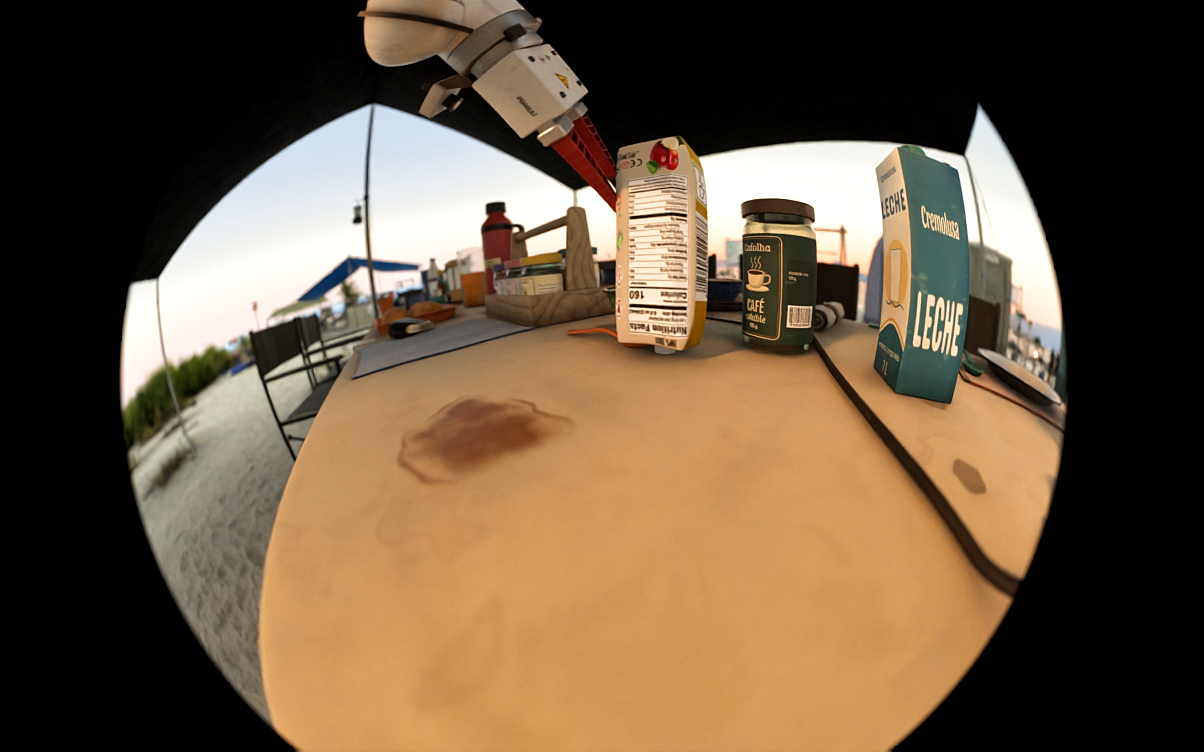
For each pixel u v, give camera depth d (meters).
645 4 0.544
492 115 1.824
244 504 0.744
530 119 0.165
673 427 0.158
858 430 0.126
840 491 0.090
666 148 0.198
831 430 0.132
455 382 0.249
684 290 0.229
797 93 0.848
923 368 0.133
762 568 0.071
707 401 0.183
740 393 0.190
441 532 0.094
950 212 0.075
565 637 0.059
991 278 1.224
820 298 0.900
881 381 0.181
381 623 0.053
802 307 0.235
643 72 1.077
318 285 8.098
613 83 1.232
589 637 0.058
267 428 1.641
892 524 0.064
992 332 0.294
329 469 0.123
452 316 0.715
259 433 1.539
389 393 0.237
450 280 1.126
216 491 0.703
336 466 0.127
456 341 0.415
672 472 0.123
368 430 0.169
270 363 0.807
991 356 0.156
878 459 0.100
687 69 0.970
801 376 0.208
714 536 0.087
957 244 0.081
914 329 0.132
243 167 0.657
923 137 0.515
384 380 0.274
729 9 0.436
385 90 1.392
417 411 0.195
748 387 0.198
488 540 0.092
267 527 0.688
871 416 0.125
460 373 0.272
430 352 0.363
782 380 0.204
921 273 0.115
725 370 0.233
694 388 0.204
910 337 0.136
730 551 0.080
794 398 0.174
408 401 0.214
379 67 1.015
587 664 0.051
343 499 0.103
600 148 0.228
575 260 0.464
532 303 0.442
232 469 0.976
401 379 0.270
